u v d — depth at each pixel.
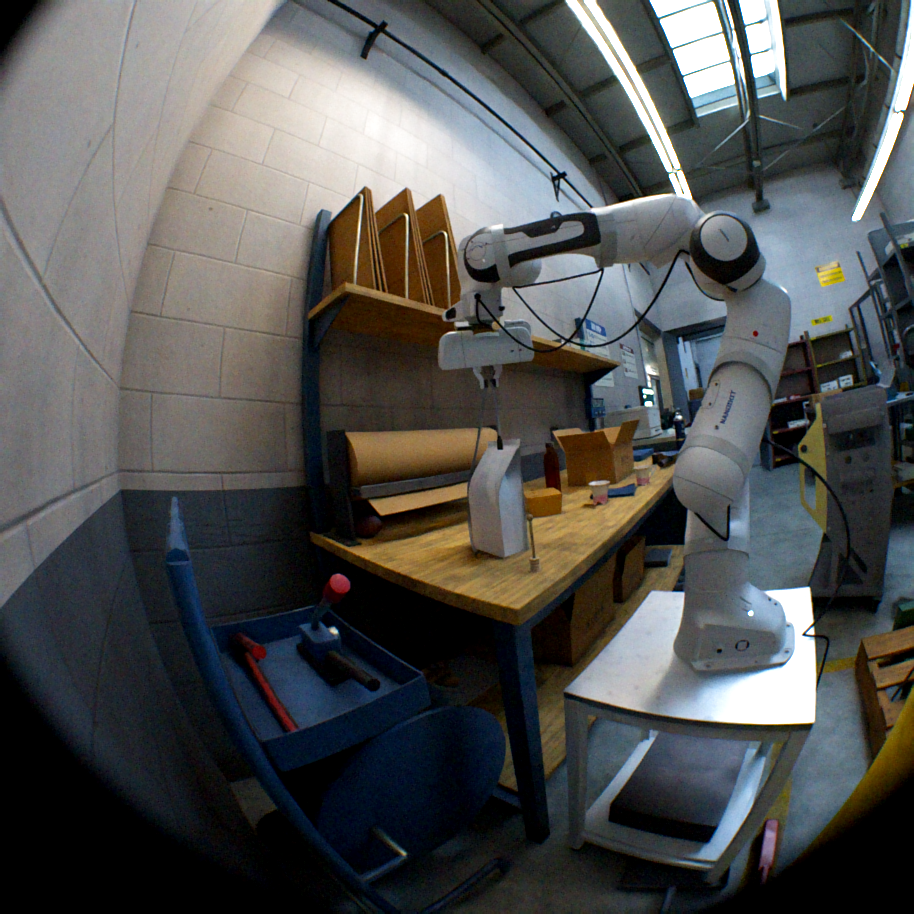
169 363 0.642
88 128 0.110
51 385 0.152
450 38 2.202
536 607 0.449
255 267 0.891
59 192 0.105
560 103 3.461
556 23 2.373
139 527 0.474
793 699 0.190
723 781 0.243
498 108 2.540
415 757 0.307
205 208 0.754
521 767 0.355
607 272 3.715
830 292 3.862
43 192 0.080
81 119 0.092
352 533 0.781
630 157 4.469
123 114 0.169
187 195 0.701
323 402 1.015
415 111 1.650
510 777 0.431
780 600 0.433
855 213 2.936
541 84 3.194
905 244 1.182
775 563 1.519
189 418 0.666
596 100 3.427
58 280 0.147
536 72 3.018
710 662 0.341
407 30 1.736
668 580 1.475
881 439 0.819
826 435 1.044
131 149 0.246
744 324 0.422
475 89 2.299
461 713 0.409
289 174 1.012
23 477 0.081
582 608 1.039
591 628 1.075
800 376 4.143
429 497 0.909
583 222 0.521
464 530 0.894
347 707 0.279
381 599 0.974
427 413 1.353
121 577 0.306
